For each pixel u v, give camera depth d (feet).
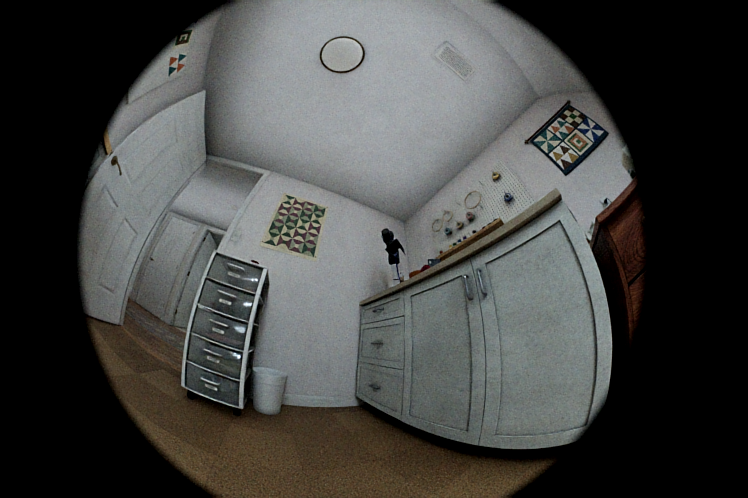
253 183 5.772
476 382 1.259
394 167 5.166
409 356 2.383
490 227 3.131
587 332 0.389
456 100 2.862
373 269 5.518
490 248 1.720
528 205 2.462
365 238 5.967
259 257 3.934
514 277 1.351
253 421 1.441
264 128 3.839
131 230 1.398
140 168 1.139
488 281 1.639
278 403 2.123
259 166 5.097
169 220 6.443
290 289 3.996
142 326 1.955
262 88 2.667
